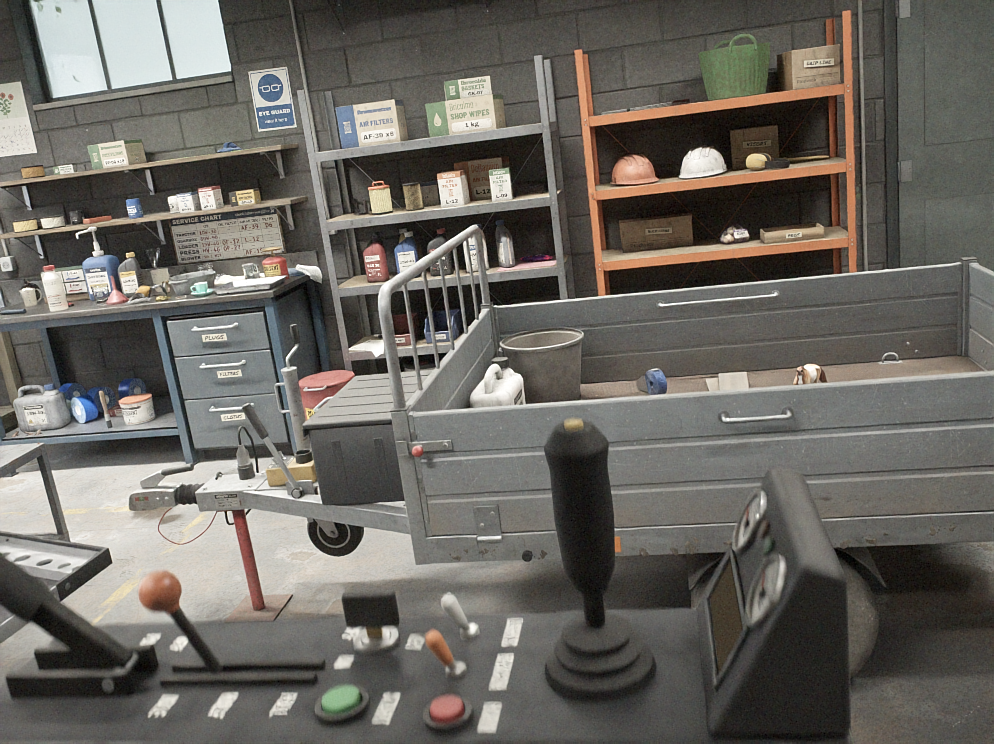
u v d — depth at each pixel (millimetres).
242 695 644
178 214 4899
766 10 4391
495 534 2257
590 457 561
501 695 606
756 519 602
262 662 672
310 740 585
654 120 4613
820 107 4476
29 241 5369
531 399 3134
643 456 2142
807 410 2050
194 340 4651
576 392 3165
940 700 2289
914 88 4381
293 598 3251
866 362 3239
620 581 3071
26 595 663
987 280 2910
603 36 4541
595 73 4596
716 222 4701
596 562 582
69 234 5309
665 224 4572
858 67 4395
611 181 4547
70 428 5030
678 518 2171
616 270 4852
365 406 2787
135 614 3286
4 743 627
